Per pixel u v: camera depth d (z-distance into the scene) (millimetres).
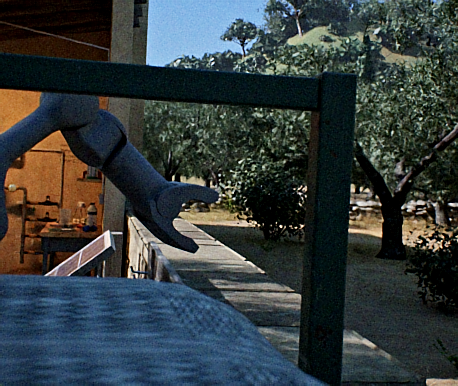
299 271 10833
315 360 600
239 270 2777
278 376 244
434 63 12325
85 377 224
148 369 236
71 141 1138
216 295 2199
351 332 1822
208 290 2301
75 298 363
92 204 6216
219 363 249
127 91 574
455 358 5606
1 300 352
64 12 6813
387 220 13416
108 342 284
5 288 374
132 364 241
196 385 223
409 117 12863
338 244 601
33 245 7431
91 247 3432
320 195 598
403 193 13280
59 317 331
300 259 12279
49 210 7338
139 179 1171
